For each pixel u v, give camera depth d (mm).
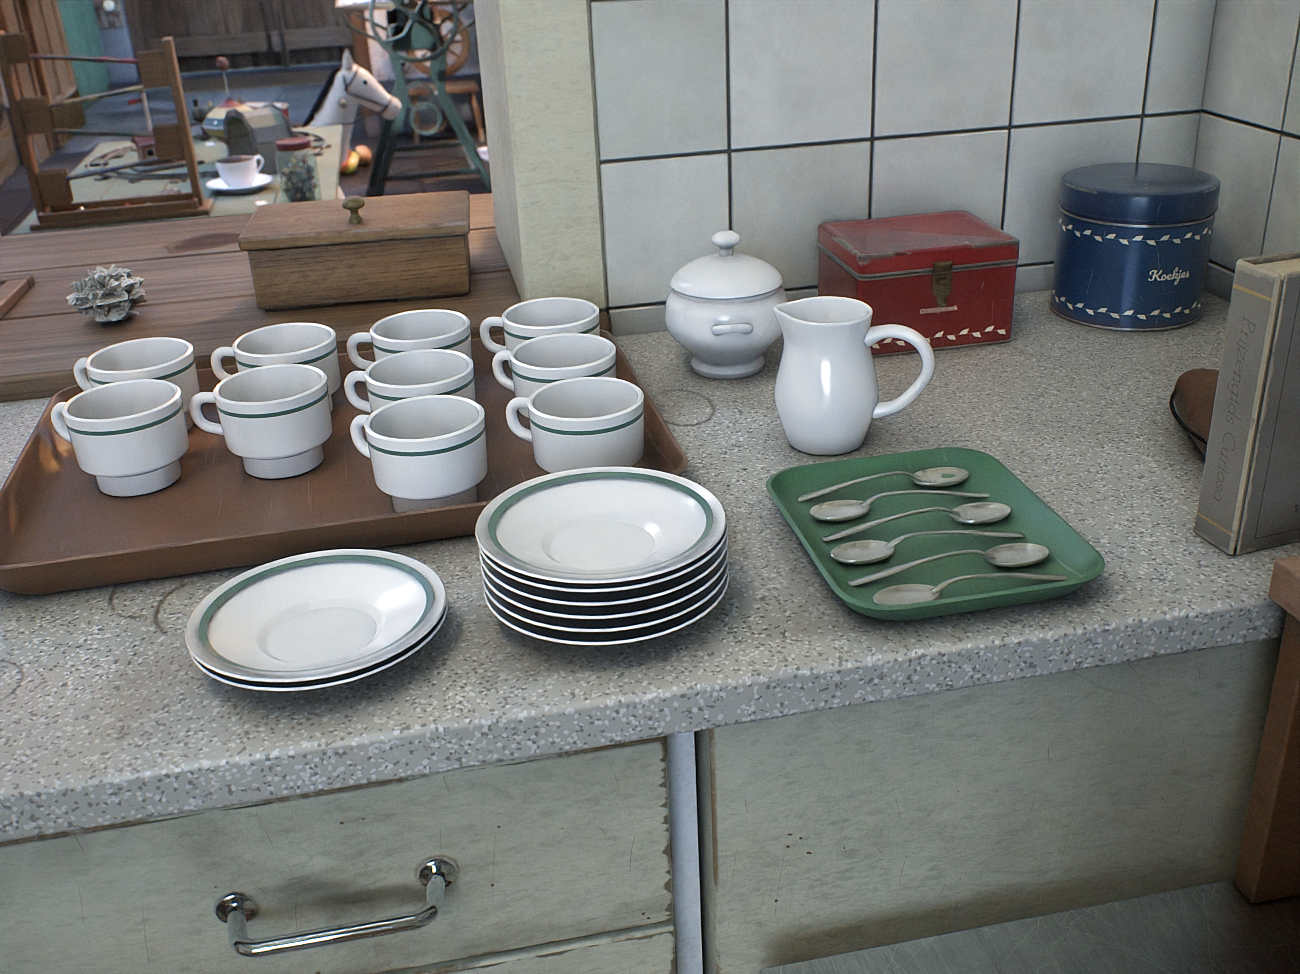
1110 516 818
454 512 806
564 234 1137
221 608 718
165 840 678
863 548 778
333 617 728
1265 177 1134
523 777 707
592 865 743
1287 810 753
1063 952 755
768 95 1123
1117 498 840
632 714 667
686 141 1126
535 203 1121
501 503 739
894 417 976
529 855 731
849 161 1163
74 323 1212
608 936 772
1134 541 787
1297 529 772
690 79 1104
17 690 692
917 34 1127
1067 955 753
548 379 913
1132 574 752
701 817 787
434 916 692
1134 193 1079
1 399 1092
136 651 722
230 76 9638
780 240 1181
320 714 660
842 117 1145
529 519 739
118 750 640
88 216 2841
